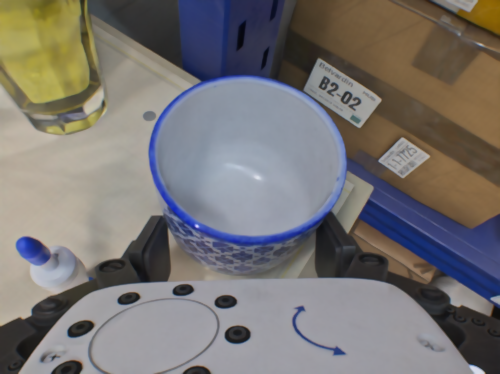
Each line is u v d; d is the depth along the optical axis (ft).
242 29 1.076
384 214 1.717
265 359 0.239
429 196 1.635
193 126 0.600
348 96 1.484
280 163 0.697
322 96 1.565
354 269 0.416
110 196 0.716
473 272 1.641
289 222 0.667
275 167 0.706
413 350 0.255
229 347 0.251
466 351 0.326
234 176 0.715
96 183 0.726
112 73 0.867
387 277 0.433
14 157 0.733
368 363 0.239
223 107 0.603
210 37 0.787
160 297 0.323
